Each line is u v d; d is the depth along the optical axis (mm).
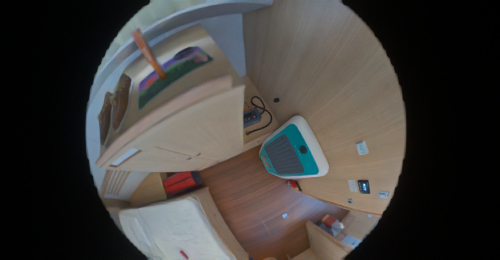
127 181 874
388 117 139
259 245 1039
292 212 1262
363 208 253
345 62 244
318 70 402
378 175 196
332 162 532
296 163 781
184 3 156
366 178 271
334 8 112
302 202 1316
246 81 1293
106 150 128
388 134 148
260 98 1202
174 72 266
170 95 234
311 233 955
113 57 141
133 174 959
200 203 915
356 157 339
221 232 876
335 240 468
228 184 1423
